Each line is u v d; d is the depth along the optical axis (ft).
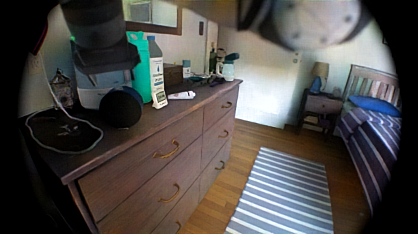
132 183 1.567
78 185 1.081
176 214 2.624
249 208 3.886
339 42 0.476
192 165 2.735
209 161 3.458
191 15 4.130
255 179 4.798
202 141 2.875
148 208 1.892
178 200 2.595
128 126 1.520
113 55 0.928
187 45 4.310
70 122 1.552
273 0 0.443
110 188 1.334
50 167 0.972
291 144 6.740
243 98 8.267
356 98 6.045
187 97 2.407
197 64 4.983
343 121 5.596
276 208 3.901
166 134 1.888
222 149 4.131
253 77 7.719
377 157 3.232
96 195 1.216
